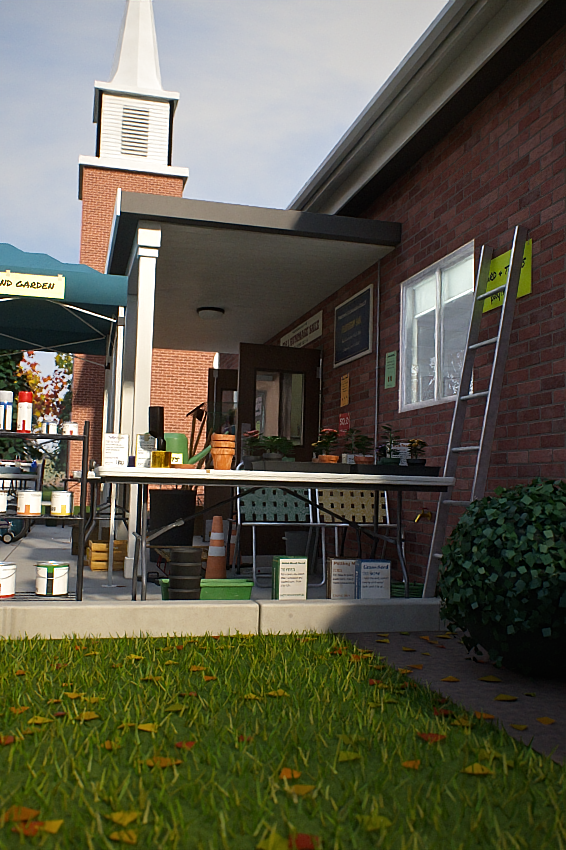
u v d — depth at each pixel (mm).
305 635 3754
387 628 3884
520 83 4636
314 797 1781
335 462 4269
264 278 7401
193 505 7063
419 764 2017
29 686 2538
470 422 5035
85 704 2483
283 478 4017
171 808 1632
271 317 9096
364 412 6887
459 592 2934
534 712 2512
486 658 3317
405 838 1584
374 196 6792
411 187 6119
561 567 2807
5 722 2274
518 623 2812
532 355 4381
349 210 7150
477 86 4903
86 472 3771
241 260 6832
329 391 7864
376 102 5389
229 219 5933
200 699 2578
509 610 2835
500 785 1885
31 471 10299
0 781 1826
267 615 3742
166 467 3952
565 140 4175
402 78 5021
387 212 6577
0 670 2816
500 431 4675
